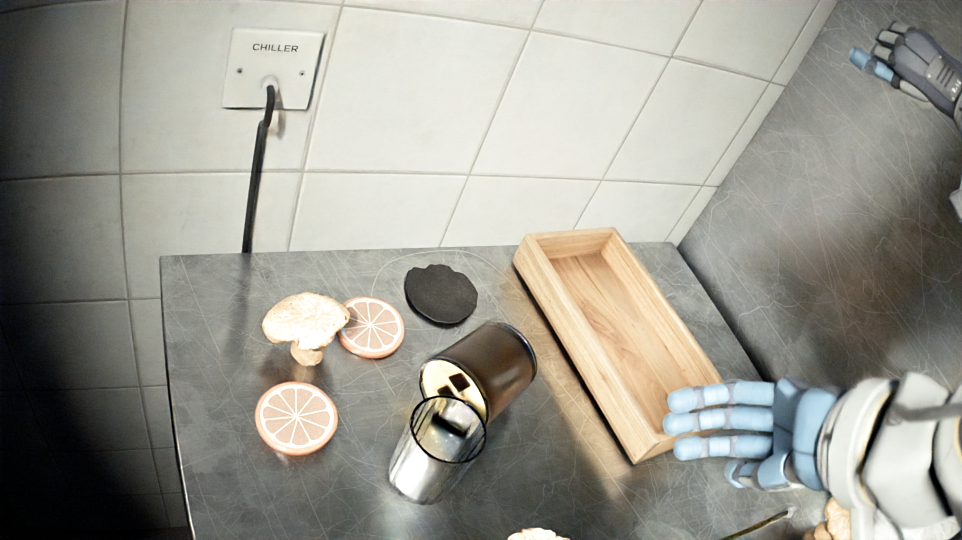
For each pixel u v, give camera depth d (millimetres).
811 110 790
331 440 591
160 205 640
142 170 598
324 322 611
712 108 848
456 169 768
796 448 294
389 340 690
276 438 564
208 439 543
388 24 589
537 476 642
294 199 710
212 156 623
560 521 613
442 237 851
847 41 724
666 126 844
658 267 961
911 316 670
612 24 683
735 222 924
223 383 589
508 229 888
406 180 752
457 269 811
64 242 614
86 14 448
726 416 393
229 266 689
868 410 253
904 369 677
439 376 633
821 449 270
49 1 416
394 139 700
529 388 719
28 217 567
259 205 696
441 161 750
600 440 701
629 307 855
